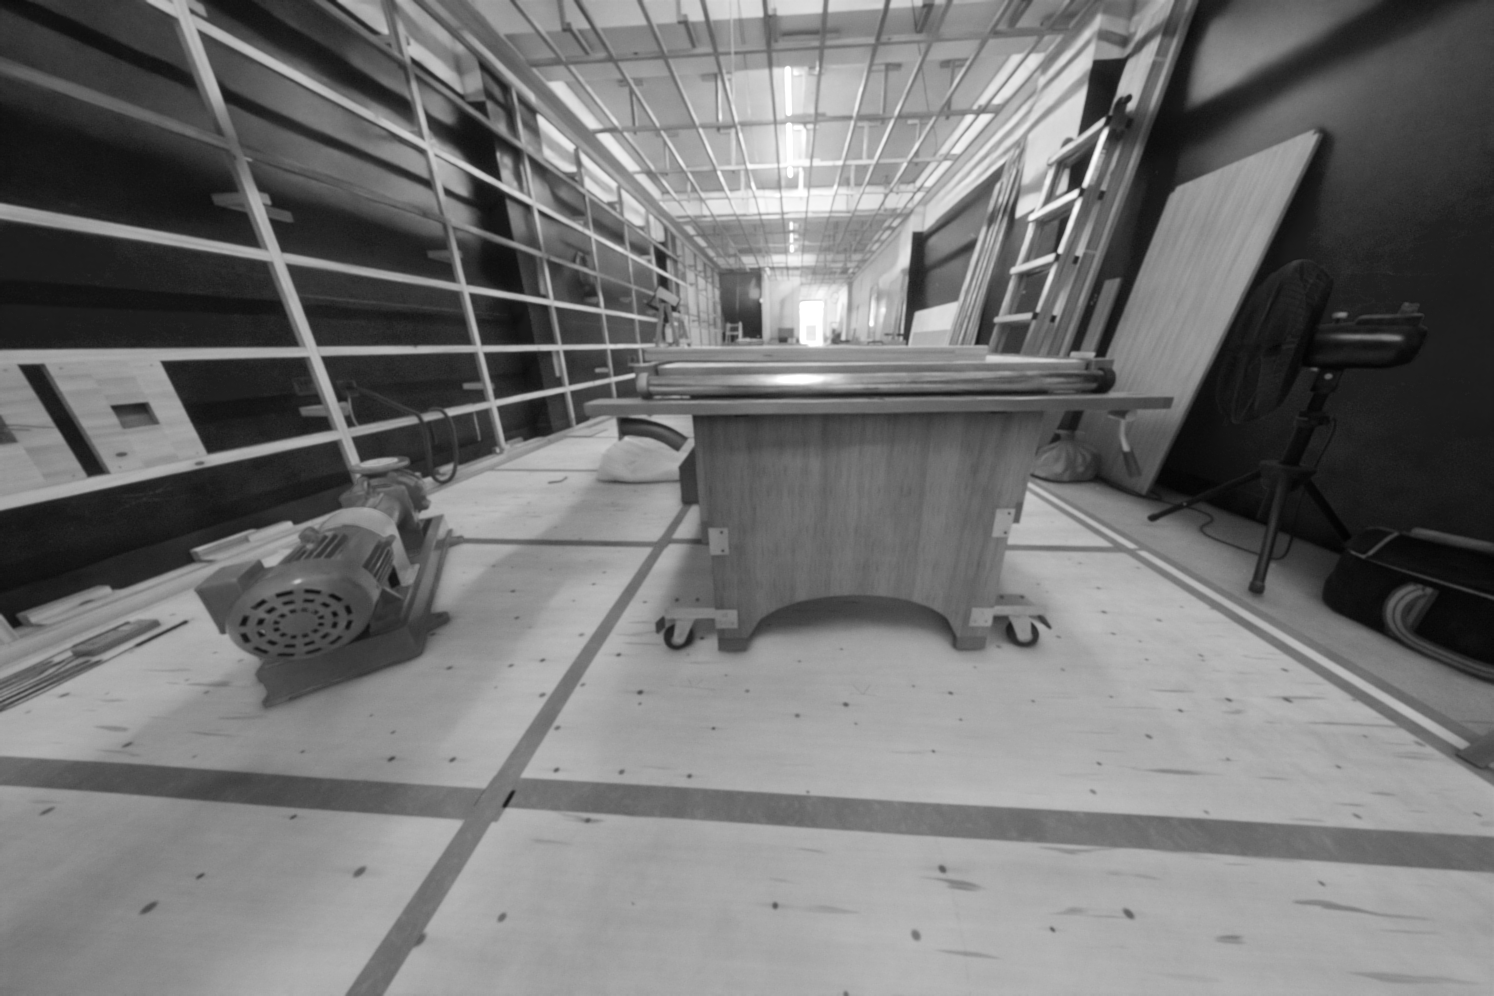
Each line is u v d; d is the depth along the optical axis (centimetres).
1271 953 49.3
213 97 134.8
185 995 47.2
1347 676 89.1
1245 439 168.5
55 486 106.5
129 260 129.7
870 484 82.7
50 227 106.8
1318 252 145.5
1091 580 125.9
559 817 64.5
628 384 521.9
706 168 435.3
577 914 53.5
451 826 63.5
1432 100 119.7
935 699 84.9
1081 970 48.2
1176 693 85.5
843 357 81.7
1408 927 51.3
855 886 55.9
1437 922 51.7
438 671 94.0
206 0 146.2
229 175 152.4
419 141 208.8
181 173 140.5
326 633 86.7
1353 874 56.4
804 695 86.3
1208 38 184.8
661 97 371.2
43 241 114.8
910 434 79.1
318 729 80.1
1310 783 67.9
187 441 129.6
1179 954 49.3
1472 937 50.4
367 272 183.9
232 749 76.3
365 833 62.8
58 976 48.8
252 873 58.2
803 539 87.2
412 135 205.0
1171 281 193.5
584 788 68.7
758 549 88.0
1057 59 265.6
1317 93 146.1
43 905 55.1
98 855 60.5
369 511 112.4
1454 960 48.5
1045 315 238.9
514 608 116.3
